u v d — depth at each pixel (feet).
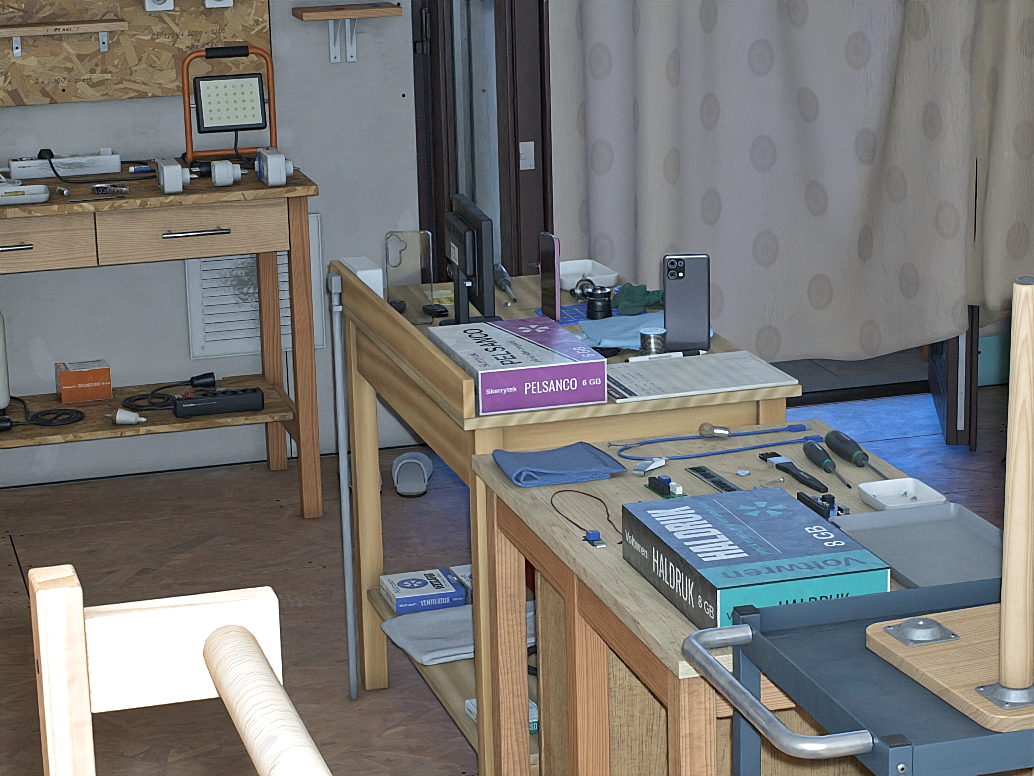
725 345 13.618
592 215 20.469
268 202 18.441
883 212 19.765
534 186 17.911
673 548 9.954
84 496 19.815
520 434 12.497
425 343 13.004
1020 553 8.228
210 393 19.213
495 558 12.061
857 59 19.805
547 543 11.001
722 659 9.461
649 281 20.129
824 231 20.274
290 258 18.618
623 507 10.519
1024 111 19.122
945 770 7.978
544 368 12.398
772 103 20.293
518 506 11.410
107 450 20.208
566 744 11.904
